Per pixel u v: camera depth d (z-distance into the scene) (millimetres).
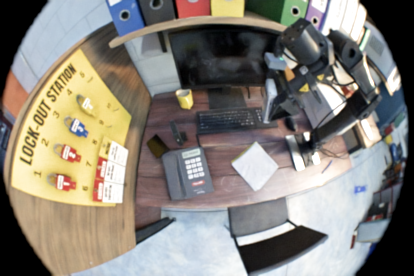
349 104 180
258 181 448
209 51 409
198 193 430
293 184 428
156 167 516
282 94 205
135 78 552
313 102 511
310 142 397
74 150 192
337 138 494
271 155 503
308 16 128
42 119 99
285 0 114
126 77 470
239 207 623
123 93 461
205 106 658
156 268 705
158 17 180
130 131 524
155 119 643
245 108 618
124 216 373
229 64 465
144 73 608
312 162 442
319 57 123
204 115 605
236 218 593
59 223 89
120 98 442
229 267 709
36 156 78
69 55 144
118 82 416
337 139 491
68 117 177
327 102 401
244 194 439
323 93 421
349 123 198
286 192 417
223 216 990
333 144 482
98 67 283
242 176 468
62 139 167
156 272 675
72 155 184
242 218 589
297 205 929
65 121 168
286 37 128
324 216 766
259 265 233
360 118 147
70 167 185
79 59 185
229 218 601
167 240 888
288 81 197
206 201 438
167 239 894
